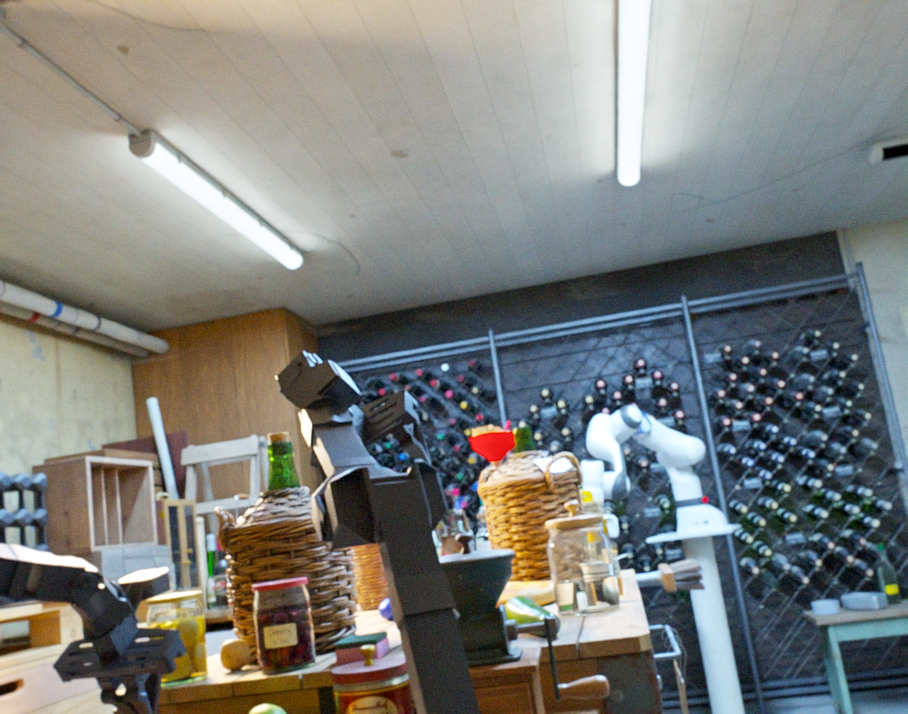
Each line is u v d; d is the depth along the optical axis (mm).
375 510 688
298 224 3458
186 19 2061
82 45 2106
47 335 4011
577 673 1177
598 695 990
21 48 2049
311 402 912
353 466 820
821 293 4546
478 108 2703
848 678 4158
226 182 2982
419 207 3456
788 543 4117
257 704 1254
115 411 4464
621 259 4580
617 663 1166
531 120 2834
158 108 2442
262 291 4272
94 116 2437
